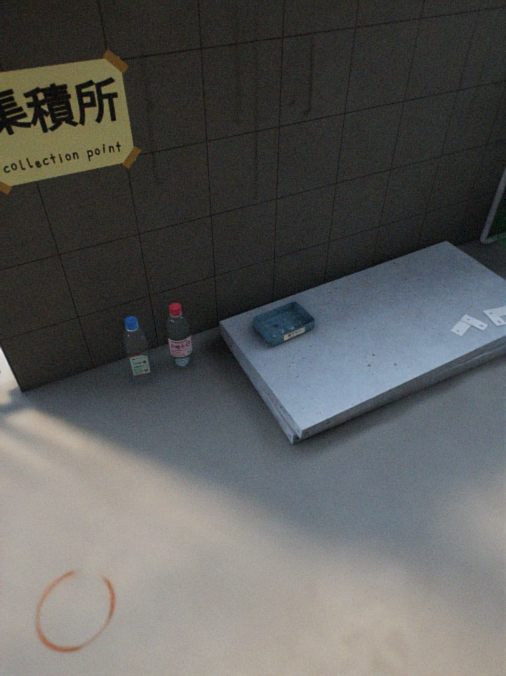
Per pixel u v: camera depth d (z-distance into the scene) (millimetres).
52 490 1226
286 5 1122
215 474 1259
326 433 1349
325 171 1460
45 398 1430
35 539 1139
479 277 1713
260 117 1260
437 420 1381
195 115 1181
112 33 1001
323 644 992
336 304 1608
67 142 1086
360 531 1156
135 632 1005
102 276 1332
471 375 1500
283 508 1195
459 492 1227
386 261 1846
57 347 1405
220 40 1103
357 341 1488
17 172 1077
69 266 1270
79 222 1211
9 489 1228
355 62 1288
